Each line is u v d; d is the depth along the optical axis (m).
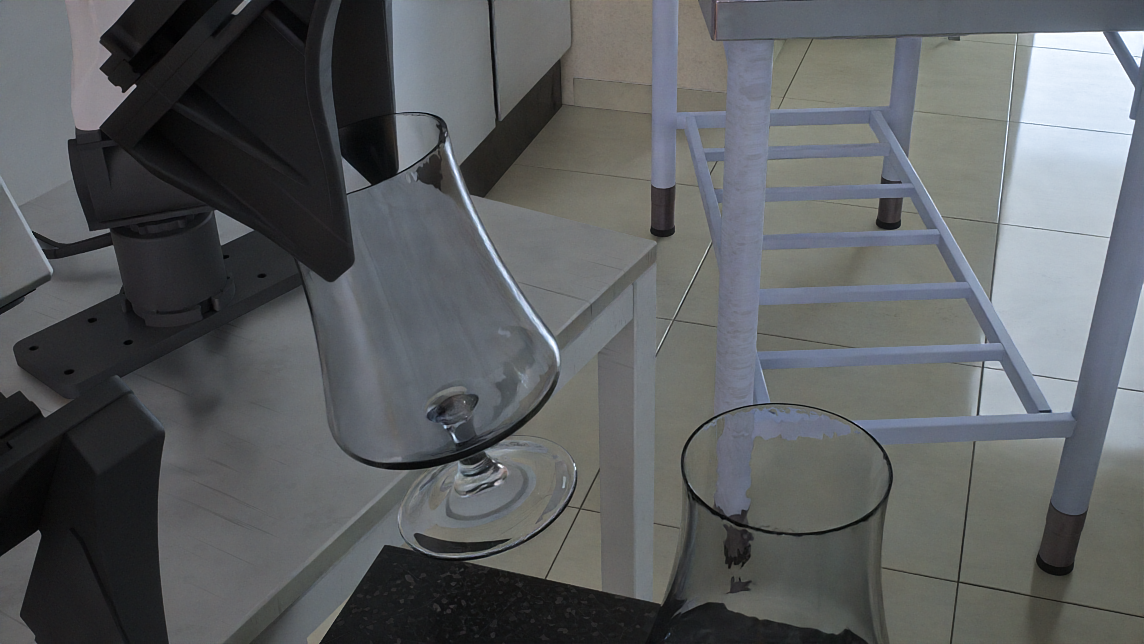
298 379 0.738
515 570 1.871
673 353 2.342
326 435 0.692
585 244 0.865
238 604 0.585
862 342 2.355
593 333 0.820
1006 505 1.959
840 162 3.004
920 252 2.632
